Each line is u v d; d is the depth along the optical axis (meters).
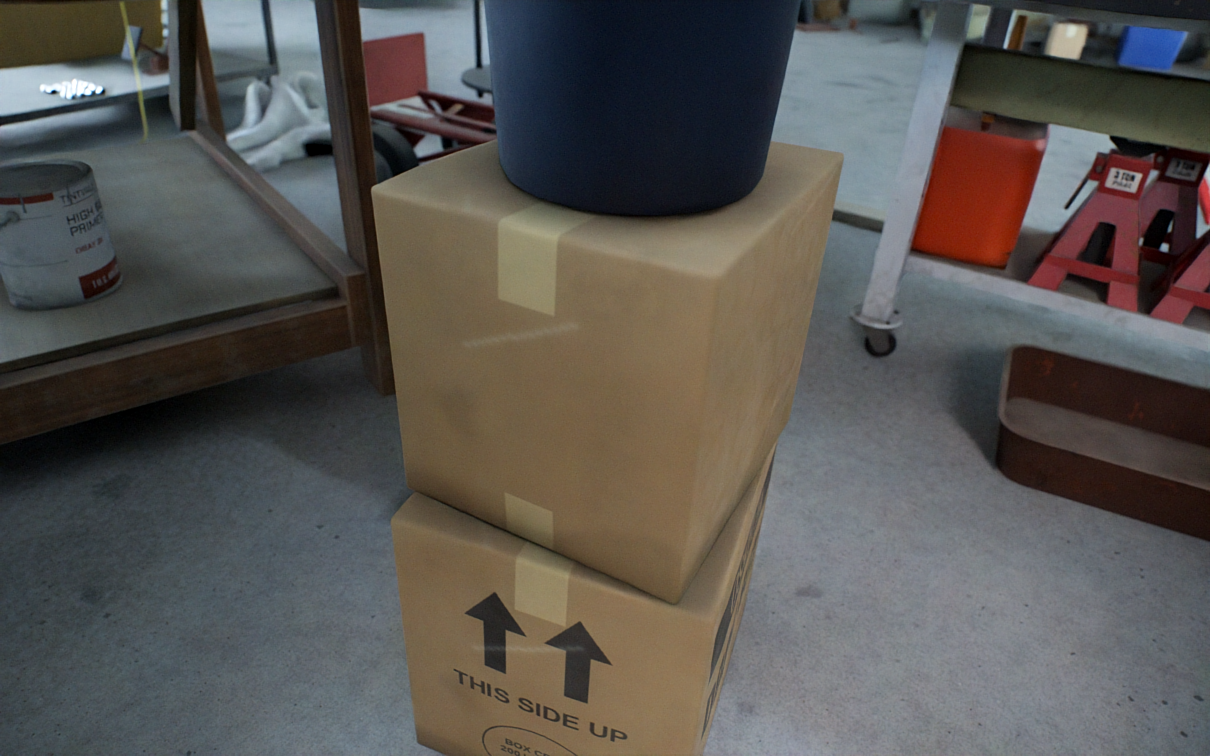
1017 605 1.114
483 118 2.367
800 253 0.668
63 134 2.779
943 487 1.331
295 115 2.737
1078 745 0.927
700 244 0.529
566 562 0.682
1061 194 2.727
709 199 0.575
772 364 0.694
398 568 0.747
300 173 2.522
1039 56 1.327
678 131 0.534
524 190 0.601
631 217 0.576
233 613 1.036
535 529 0.684
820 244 0.731
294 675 0.962
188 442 1.335
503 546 0.694
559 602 0.686
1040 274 1.483
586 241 0.527
